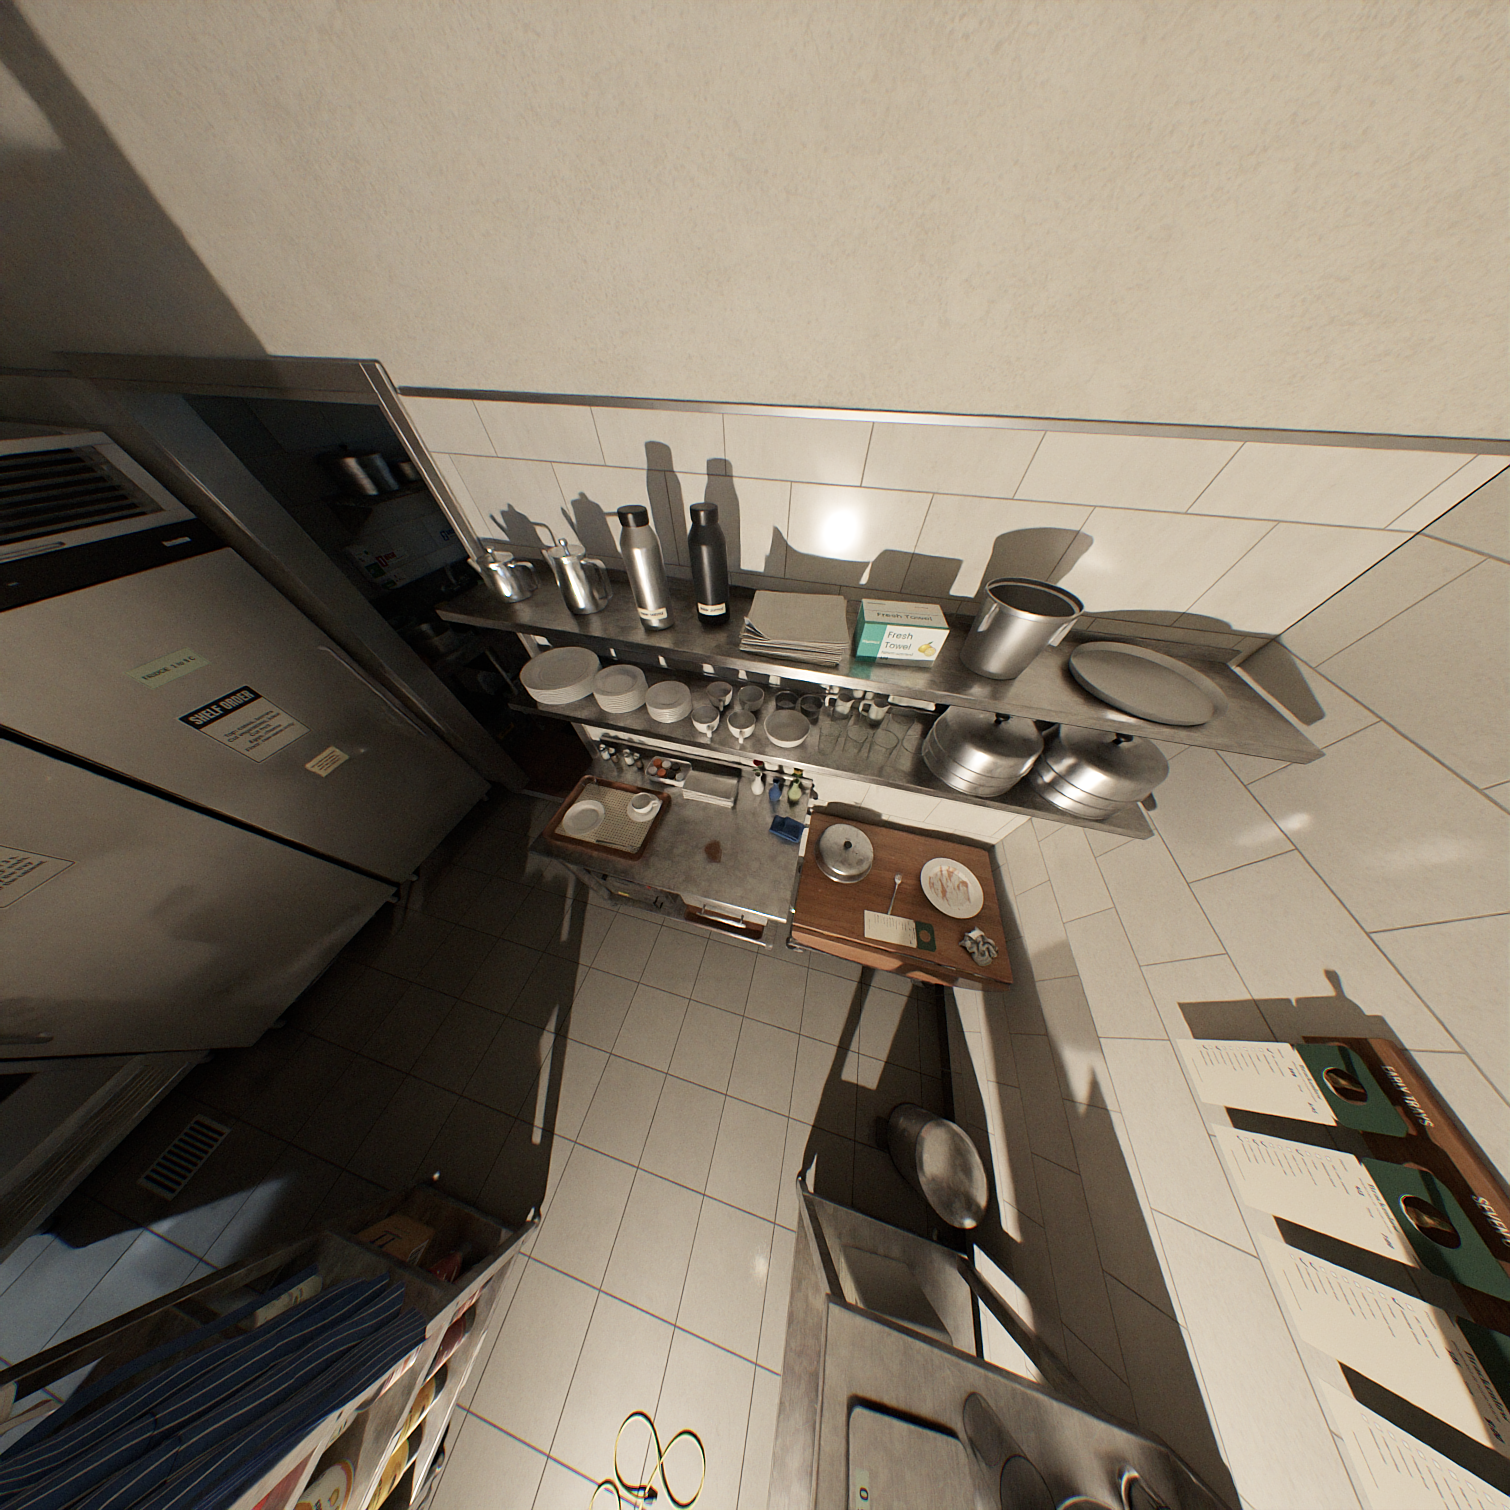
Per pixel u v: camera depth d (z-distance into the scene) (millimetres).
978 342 528
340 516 1960
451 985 1776
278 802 1428
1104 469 592
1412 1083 463
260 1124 1450
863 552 781
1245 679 750
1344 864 566
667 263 543
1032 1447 613
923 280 499
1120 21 355
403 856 1934
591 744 1722
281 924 1509
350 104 504
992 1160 1182
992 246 466
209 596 1176
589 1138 1440
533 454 794
